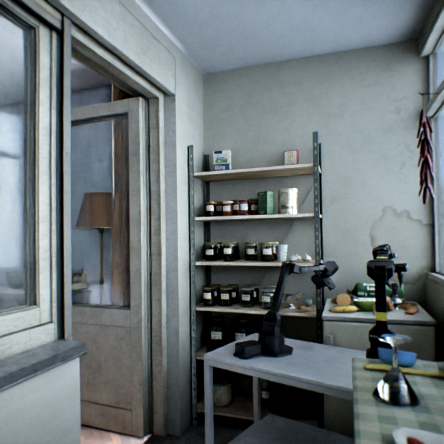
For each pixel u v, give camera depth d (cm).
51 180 146.8
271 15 207.0
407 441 67.7
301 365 156.9
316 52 250.2
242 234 270.0
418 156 231.9
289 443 165.8
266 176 258.6
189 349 248.2
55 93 148.9
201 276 271.1
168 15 205.7
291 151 248.8
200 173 248.5
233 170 240.6
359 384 100.9
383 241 238.2
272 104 264.0
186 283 245.6
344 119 247.4
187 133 252.8
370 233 240.9
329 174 250.1
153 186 234.8
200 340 266.9
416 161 232.3
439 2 191.2
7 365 118.0
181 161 242.4
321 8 200.7
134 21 191.2
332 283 208.3
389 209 237.3
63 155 147.4
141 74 212.5
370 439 73.4
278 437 171.2
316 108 253.6
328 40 234.5
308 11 203.3
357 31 223.9
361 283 227.6
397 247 235.3
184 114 248.9
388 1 196.4
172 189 236.4
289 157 249.3
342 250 246.5
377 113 240.4
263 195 242.2
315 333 251.6
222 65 268.4
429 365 113.9
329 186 250.0
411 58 233.9
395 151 236.5
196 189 265.7
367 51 242.9
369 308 200.8
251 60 261.2
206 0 192.8
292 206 236.6
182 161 243.9
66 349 136.2
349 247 245.1
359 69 244.5
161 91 236.3
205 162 279.3
